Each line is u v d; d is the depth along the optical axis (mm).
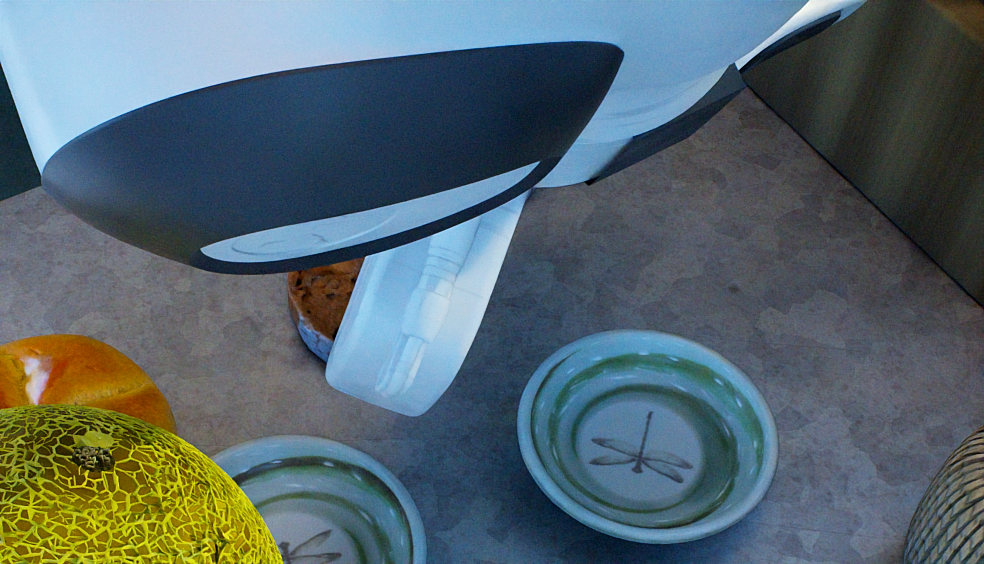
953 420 562
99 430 390
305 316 563
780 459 551
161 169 249
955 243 591
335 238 295
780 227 618
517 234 613
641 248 610
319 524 520
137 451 387
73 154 254
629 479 534
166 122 242
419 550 497
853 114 612
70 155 255
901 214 612
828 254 610
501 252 415
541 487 516
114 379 523
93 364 522
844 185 633
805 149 645
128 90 242
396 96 246
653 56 279
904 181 602
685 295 596
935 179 586
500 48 249
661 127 345
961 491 468
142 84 241
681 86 326
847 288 600
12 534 355
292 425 556
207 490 391
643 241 612
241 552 386
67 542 356
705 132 650
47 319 583
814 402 566
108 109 245
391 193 257
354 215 276
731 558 526
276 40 237
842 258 609
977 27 540
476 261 413
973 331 588
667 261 606
